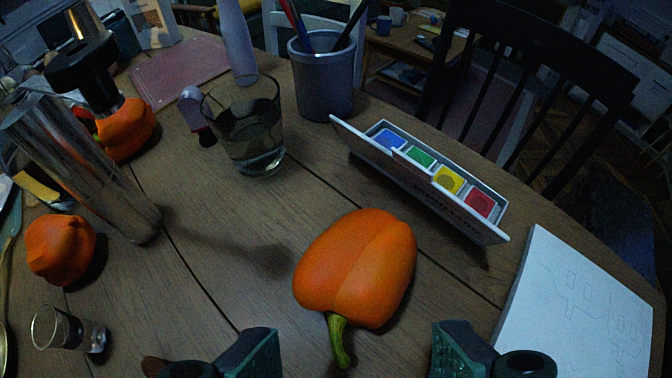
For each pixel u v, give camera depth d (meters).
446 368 0.063
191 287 0.202
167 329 0.179
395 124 0.315
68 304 0.180
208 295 0.202
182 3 1.487
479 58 1.977
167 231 0.235
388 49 1.230
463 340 0.060
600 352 0.133
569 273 0.181
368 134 0.290
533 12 1.528
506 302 0.183
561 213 0.232
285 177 0.271
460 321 0.073
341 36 0.266
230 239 0.230
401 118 0.322
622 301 0.153
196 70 0.419
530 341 0.153
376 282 0.135
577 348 0.141
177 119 0.342
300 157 0.286
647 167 1.224
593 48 0.254
